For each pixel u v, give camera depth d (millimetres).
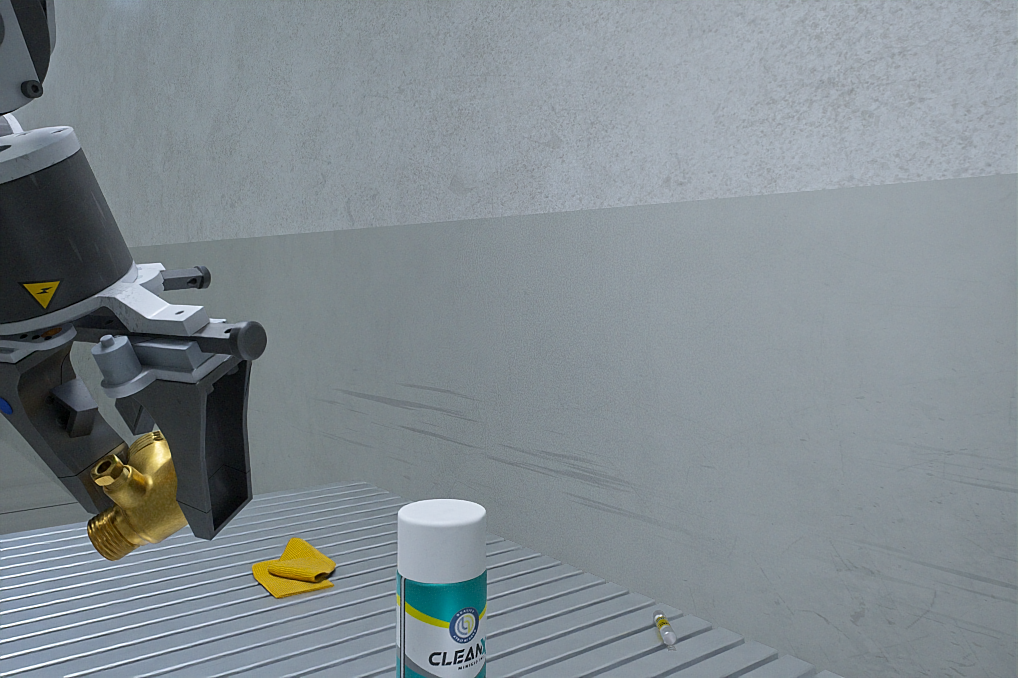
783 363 1065
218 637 798
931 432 927
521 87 1436
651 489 1241
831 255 1010
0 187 263
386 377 1807
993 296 874
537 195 1414
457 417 1611
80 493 357
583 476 1350
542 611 865
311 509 1238
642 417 1250
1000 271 868
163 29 2838
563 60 1355
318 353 2048
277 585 922
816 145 1021
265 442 2307
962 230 895
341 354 1959
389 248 1781
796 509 1058
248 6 2297
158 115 2909
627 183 1257
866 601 991
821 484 1030
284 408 2207
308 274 2075
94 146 3560
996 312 872
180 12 2706
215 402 319
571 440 1369
